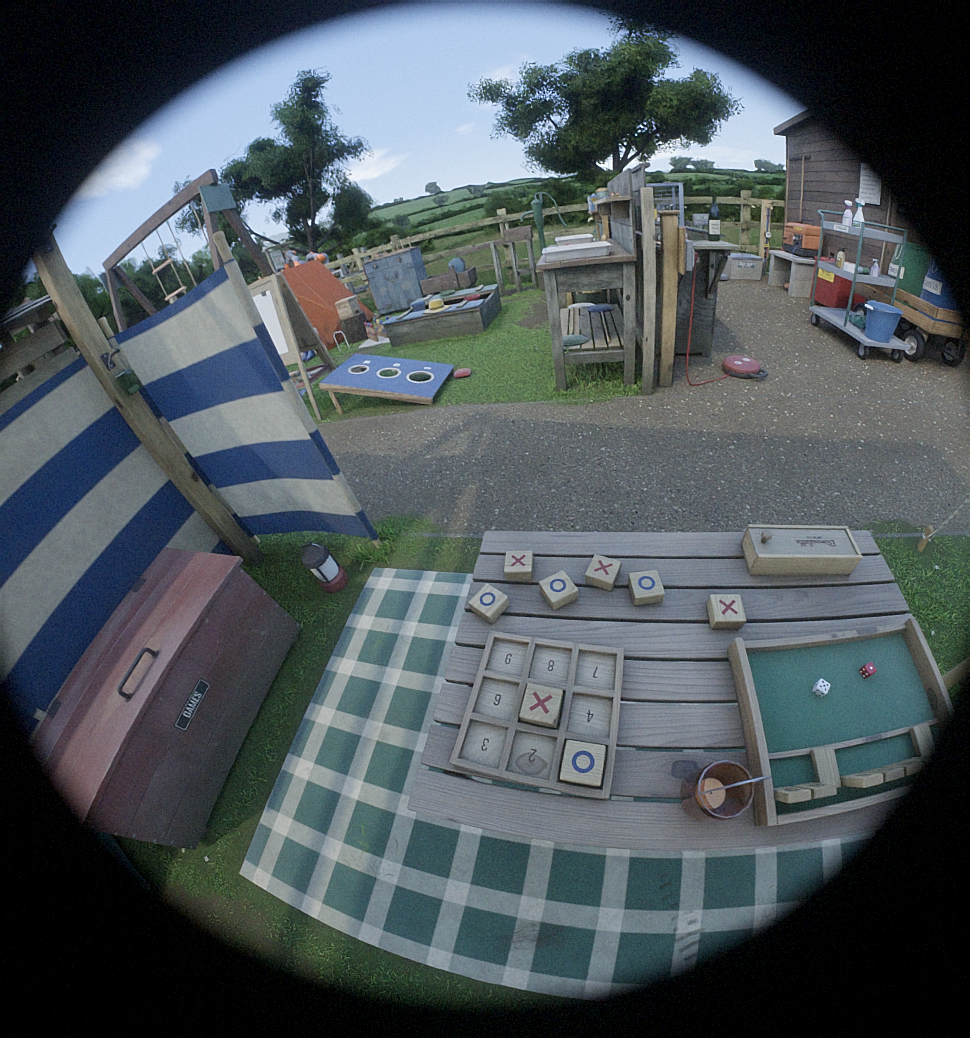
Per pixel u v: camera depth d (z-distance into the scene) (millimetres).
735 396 1774
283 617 1111
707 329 2073
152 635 767
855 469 1200
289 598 1343
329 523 1466
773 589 513
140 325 905
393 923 532
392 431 2213
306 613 1270
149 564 1104
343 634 1169
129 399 947
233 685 893
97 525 917
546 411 2009
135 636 773
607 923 477
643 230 1390
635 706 446
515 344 2996
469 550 1350
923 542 835
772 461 1352
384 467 1914
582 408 1960
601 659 499
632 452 1585
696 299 1963
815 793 252
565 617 580
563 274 1693
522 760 418
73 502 834
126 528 1024
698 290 1922
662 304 1673
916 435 1237
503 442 1855
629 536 668
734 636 478
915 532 906
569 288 1738
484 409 2176
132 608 862
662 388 1971
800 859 447
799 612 471
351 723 930
